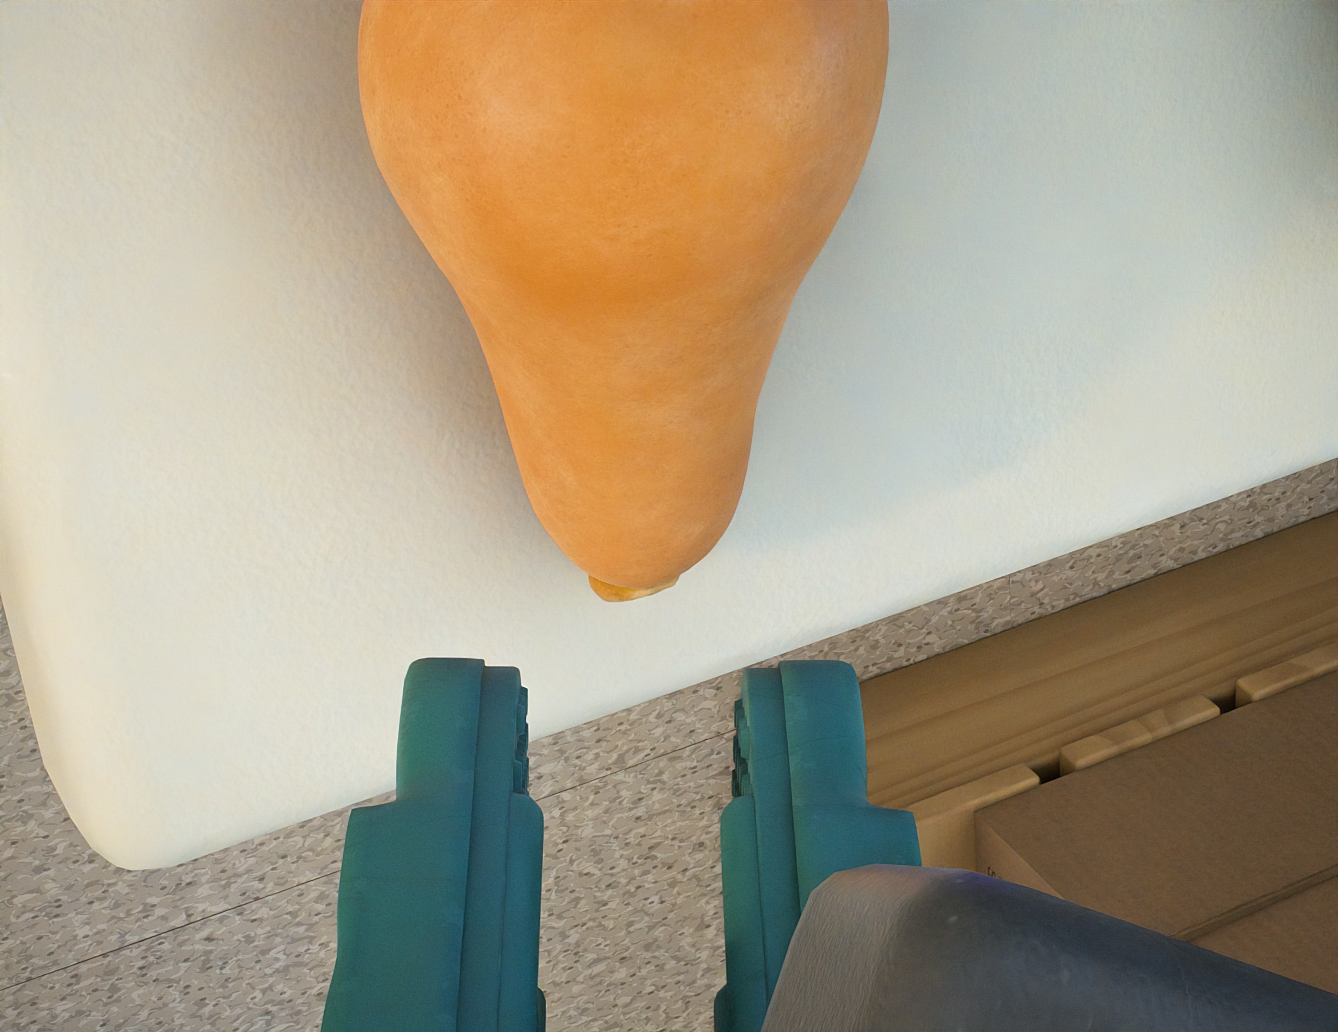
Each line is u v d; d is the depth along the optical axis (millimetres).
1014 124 421
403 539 404
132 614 390
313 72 366
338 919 228
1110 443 458
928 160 417
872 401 432
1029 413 447
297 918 1361
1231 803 1330
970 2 408
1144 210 440
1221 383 463
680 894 1466
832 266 417
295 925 1362
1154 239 443
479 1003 219
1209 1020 97
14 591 393
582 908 1440
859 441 434
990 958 96
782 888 232
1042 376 445
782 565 438
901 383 433
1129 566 1509
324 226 377
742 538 432
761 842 237
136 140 359
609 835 1427
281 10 360
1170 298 450
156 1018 1349
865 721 1424
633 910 1456
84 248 362
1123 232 440
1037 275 436
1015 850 1315
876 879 108
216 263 372
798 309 418
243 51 361
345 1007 218
